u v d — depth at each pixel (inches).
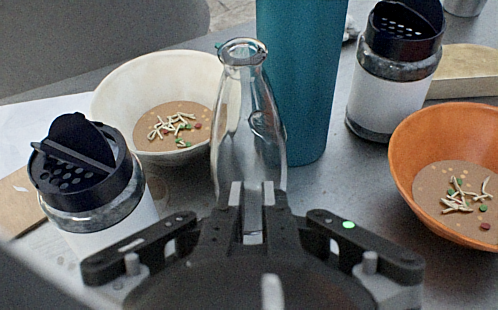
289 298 3.68
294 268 4.19
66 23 29.53
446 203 14.71
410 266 5.81
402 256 5.95
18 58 31.03
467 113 15.52
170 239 7.11
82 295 2.04
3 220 15.98
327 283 4.22
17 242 15.53
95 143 11.04
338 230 6.90
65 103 20.45
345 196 16.14
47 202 11.20
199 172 17.27
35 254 15.17
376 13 15.34
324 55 13.27
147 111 18.72
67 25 29.66
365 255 6.14
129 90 18.17
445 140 15.89
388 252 6.18
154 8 32.73
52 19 29.05
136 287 5.65
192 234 7.53
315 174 16.90
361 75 16.05
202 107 18.76
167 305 3.79
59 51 30.91
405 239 14.83
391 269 5.97
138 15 31.95
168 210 16.12
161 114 18.60
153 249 6.82
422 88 15.63
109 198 11.25
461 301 13.33
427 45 14.22
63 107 20.26
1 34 29.51
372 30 14.75
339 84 20.40
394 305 5.77
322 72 13.78
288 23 12.34
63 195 10.57
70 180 10.94
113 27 31.25
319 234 7.38
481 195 15.03
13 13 28.30
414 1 14.64
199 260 5.58
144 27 32.93
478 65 19.02
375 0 25.22
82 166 10.39
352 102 17.37
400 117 16.47
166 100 19.05
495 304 13.21
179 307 3.66
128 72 18.10
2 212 16.23
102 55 32.29
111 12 30.44
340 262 6.90
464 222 14.36
